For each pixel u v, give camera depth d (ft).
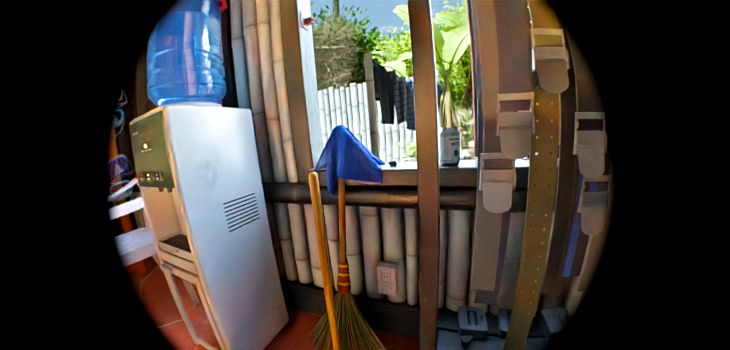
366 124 9.910
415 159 8.603
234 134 2.431
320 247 1.997
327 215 2.956
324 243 2.006
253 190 2.687
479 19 1.117
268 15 2.729
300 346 2.816
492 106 1.193
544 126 1.194
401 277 2.770
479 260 1.498
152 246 3.188
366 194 2.473
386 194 2.376
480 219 1.446
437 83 8.235
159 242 2.320
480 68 1.270
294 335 3.009
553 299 2.106
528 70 1.069
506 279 2.270
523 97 1.102
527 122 1.134
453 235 2.421
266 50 2.792
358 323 2.424
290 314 3.434
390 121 5.760
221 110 2.266
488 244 1.455
